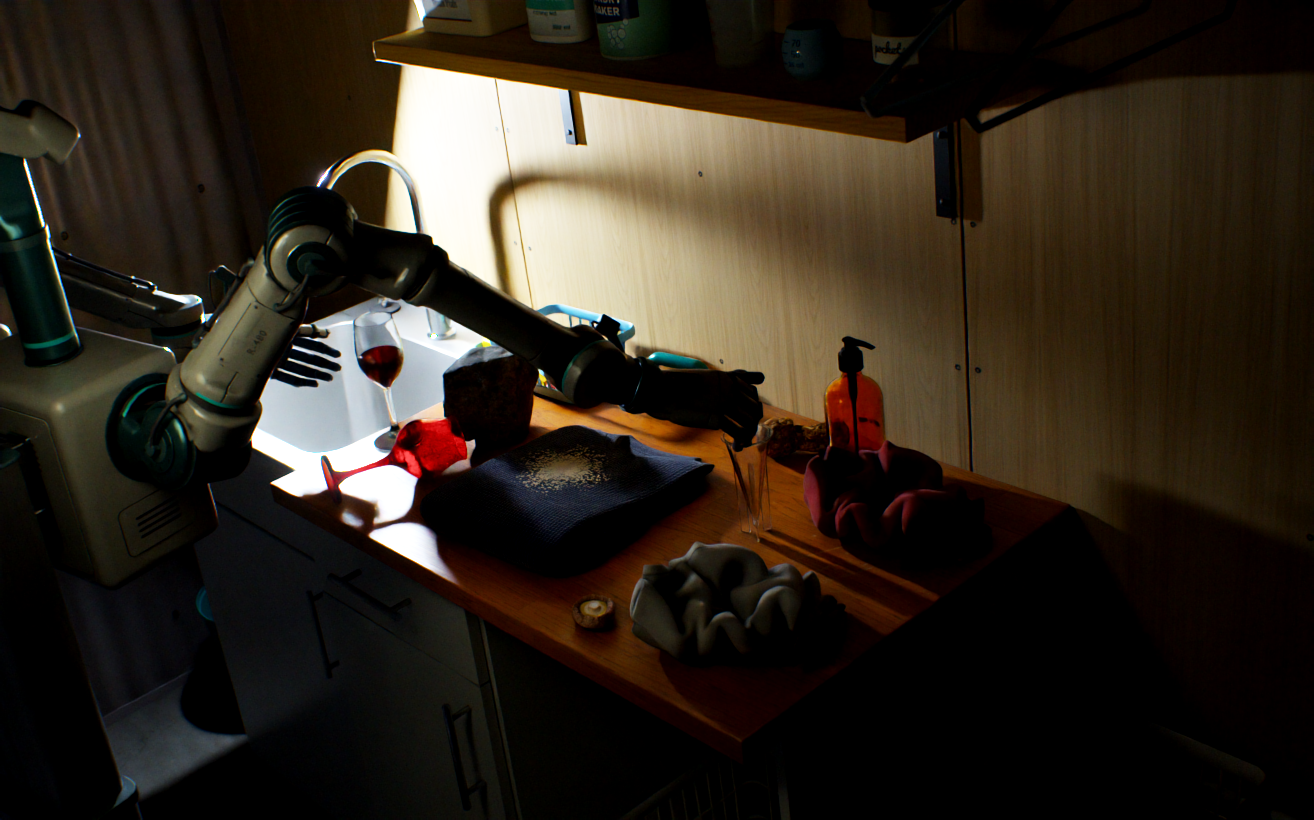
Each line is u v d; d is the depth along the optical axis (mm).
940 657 1863
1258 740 1902
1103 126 1744
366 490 2264
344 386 2996
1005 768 2031
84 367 1790
